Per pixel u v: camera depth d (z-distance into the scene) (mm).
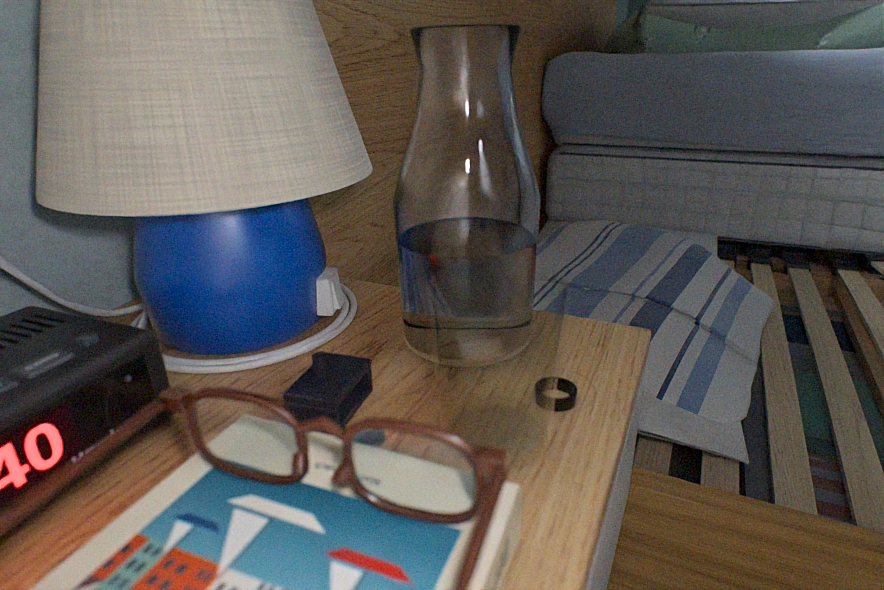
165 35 277
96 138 284
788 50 1201
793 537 431
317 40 336
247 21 293
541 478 259
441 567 182
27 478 233
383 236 750
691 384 594
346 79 624
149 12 275
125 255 458
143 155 283
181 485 220
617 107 1246
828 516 796
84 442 255
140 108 280
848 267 1128
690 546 474
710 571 475
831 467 903
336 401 284
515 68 1120
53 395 240
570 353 365
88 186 289
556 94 1287
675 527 473
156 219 342
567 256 882
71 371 249
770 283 1058
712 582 478
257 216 350
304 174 316
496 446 281
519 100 1172
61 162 295
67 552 226
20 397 231
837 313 1060
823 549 424
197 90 284
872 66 1040
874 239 1130
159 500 213
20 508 164
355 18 623
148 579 181
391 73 707
